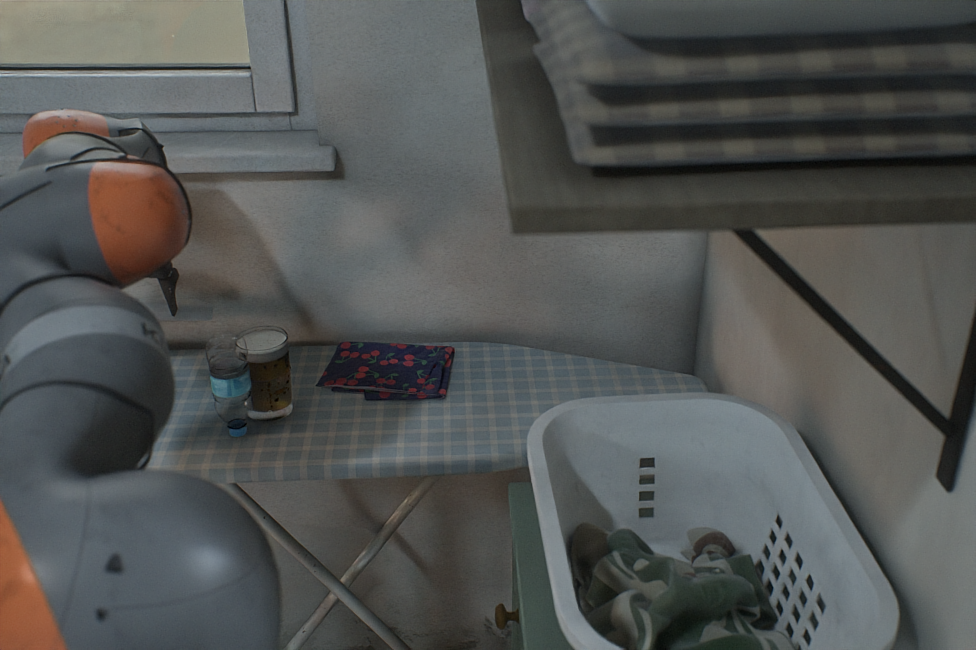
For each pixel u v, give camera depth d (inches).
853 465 46.07
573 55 28.98
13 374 33.75
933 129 29.65
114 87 66.47
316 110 65.49
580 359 70.03
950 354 36.98
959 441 36.03
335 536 81.48
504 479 79.59
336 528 81.12
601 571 48.50
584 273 71.60
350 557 82.53
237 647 29.71
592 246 70.66
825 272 48.77
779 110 28.64
